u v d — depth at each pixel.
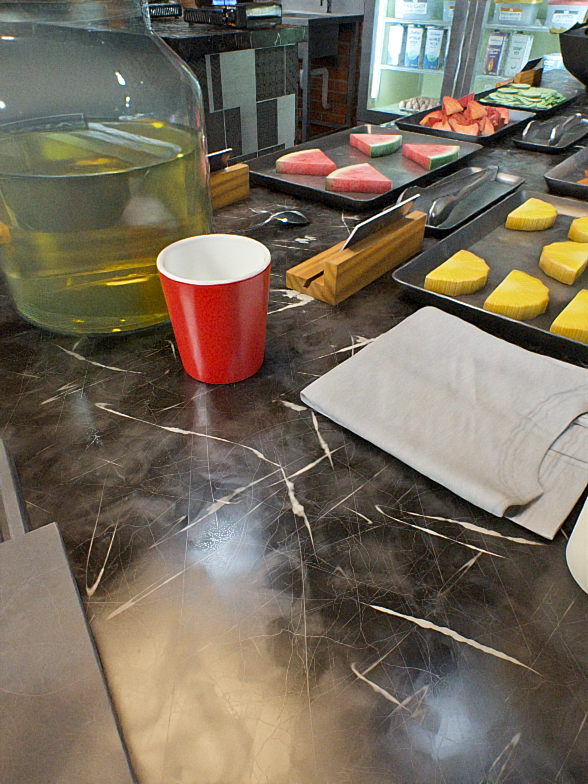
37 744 0.193
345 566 0.281
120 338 0.453
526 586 0.273
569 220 0.661
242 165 0.707
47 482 0.326
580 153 0.850
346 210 0.696
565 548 0.291
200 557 0.285
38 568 0.249
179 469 0.335
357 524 0.302
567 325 0.435
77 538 0.294
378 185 0.729
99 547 0.290
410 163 0.852
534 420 0.364
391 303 0.503
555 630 0.255
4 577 0.246
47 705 0.203
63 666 0.215
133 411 0.378
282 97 2.447
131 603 0.264
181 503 0.314
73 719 0.199
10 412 0.377
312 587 0.272
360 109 3.259
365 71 3.125
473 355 0.420
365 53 3.074
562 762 0.212
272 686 0.234
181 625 0.255
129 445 0.351
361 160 0.864
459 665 0.241
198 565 0.281
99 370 0.417
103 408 0.381
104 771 0.187
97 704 0.204
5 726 0.197
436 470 0.316
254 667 0.240
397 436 0.342
